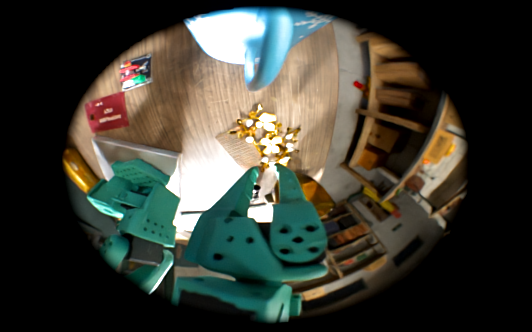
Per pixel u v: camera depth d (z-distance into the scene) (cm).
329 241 184.1
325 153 18.6
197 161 14.7
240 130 13.2
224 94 10.0
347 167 150.3
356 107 103.4
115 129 8.1
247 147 14.8
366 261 132.6
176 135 11.7
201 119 11.3
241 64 8.1
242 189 8.2
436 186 63.3
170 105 9.2
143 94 7.2
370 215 242.4
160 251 5.9
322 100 12.3
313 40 6.3
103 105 5.4
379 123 105.3
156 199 9.0
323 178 178.1
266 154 16.4
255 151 15.5
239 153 15.3
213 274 145.0
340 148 141.4
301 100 12.0
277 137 14.1
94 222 38.3
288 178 8.3
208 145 13.6
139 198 9.5
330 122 14.8
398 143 101.9
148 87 6.9
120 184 8.8
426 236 112.6
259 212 25.4
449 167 46.4
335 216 265.1
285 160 16.7
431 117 55.2
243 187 8.4
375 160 117.5
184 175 15.7
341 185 211.7
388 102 70.3
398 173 123.2
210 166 15.7
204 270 151.4
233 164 16.3
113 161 9.4
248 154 15.7
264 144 14.5
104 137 7.7
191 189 17.9
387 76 52.2
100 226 42.8
